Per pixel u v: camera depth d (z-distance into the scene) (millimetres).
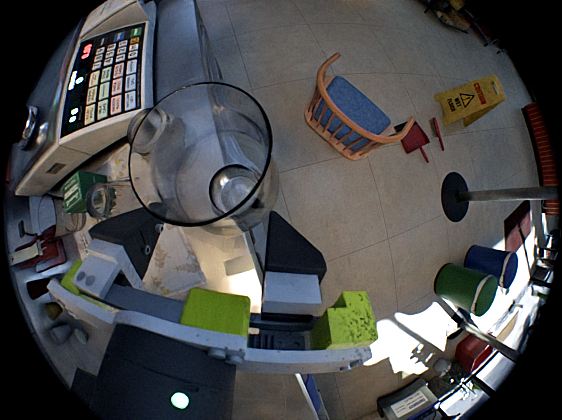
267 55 1140
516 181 1303
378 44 1178
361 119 1095
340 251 1190
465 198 1103
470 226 1251
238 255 285
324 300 1192
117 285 66
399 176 1201
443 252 1236
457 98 1006
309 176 1171
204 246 282
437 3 992
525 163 1324
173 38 268
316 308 74
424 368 1271
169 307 66
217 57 1122
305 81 1157
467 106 949
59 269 263
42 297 231
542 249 1322
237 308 60
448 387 1035
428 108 1208
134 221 90
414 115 1202
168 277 278
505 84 1298
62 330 233
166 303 67
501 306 1334
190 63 273
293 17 1139
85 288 55
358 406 1243
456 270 1081
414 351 1251
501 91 623
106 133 220
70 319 265
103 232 74
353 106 1091
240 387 289
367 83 1179
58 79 140
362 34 1170
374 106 1102
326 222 1182
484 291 756
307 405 298
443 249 1236
